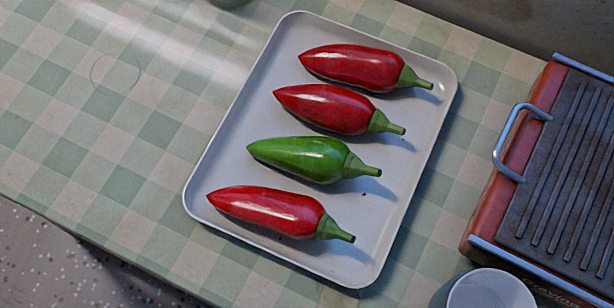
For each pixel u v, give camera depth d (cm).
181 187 69.0
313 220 62.9
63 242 153.8
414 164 69.7
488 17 75.0
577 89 64.7
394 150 70.5
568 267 57.5
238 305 64.1
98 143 71.0
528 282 60.5
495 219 60.1
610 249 57.8
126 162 70.1
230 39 76.4
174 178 69.4
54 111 72.5
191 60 75.2
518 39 76.0
